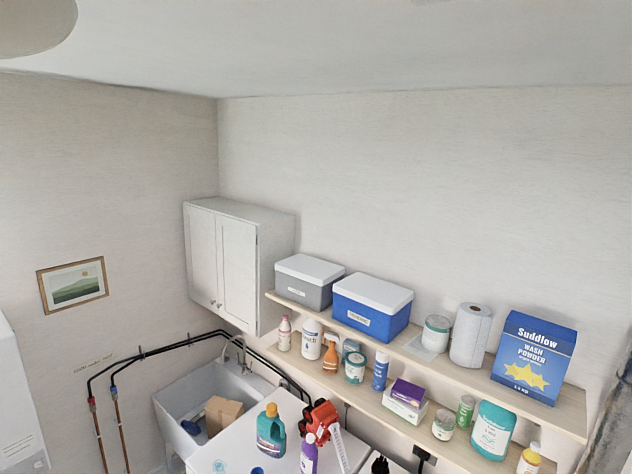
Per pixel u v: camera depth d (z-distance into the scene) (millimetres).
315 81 1245
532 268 1177
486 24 547
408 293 1430
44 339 1619
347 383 1621
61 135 1496
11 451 1328
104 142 1644
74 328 1721
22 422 1341
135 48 843
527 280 1194
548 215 1115
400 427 1382
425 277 1444
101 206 1699
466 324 1196
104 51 889
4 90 1307
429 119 1301
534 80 974
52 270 1571
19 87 1342
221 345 2605
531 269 1179
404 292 1438
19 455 1355
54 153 1490
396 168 1429
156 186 1909
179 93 1863
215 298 2013
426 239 1408
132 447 2156
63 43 812
